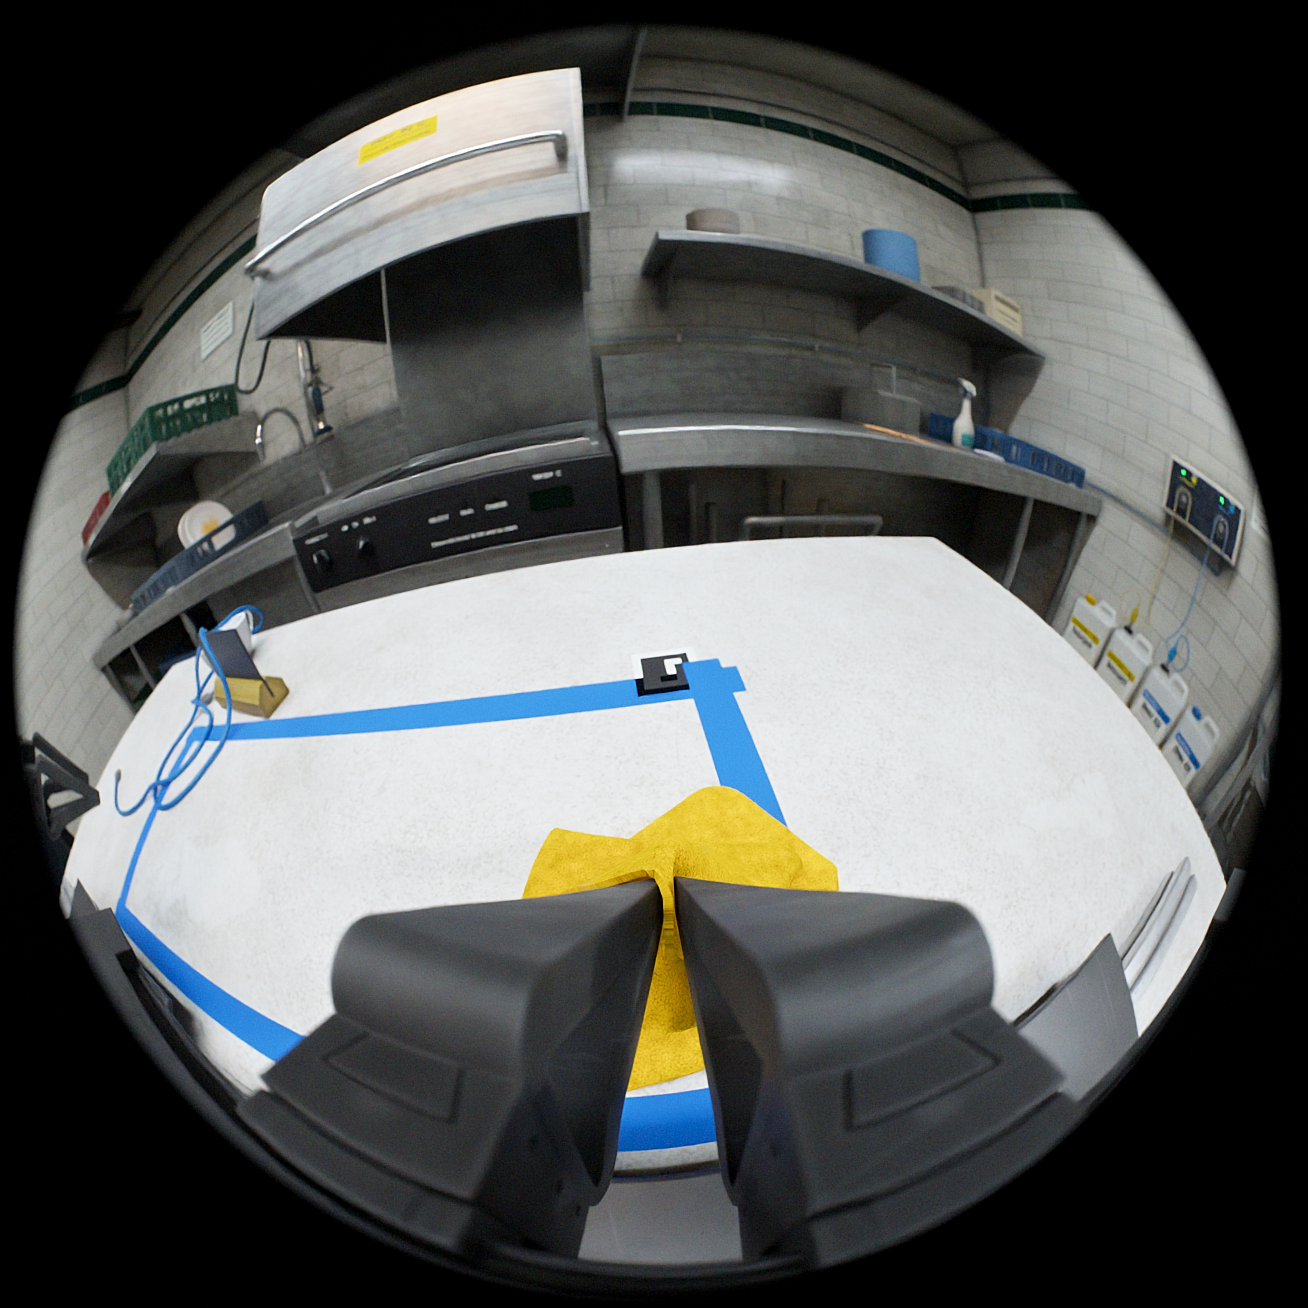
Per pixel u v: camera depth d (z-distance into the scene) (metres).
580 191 0.309
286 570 0.700
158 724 0.271
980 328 0.727
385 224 0.263
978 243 0.587
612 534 0.694
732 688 0.276
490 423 1.052
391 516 0.596
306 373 0.818
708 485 1.325
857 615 0.338
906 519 1.460
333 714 0.279
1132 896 0.077
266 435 0.897
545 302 0.838
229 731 0.263
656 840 0.189
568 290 0.824
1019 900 0.121
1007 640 0.292
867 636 0.312
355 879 0.167
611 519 0.671
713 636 0.326
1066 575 0.935
